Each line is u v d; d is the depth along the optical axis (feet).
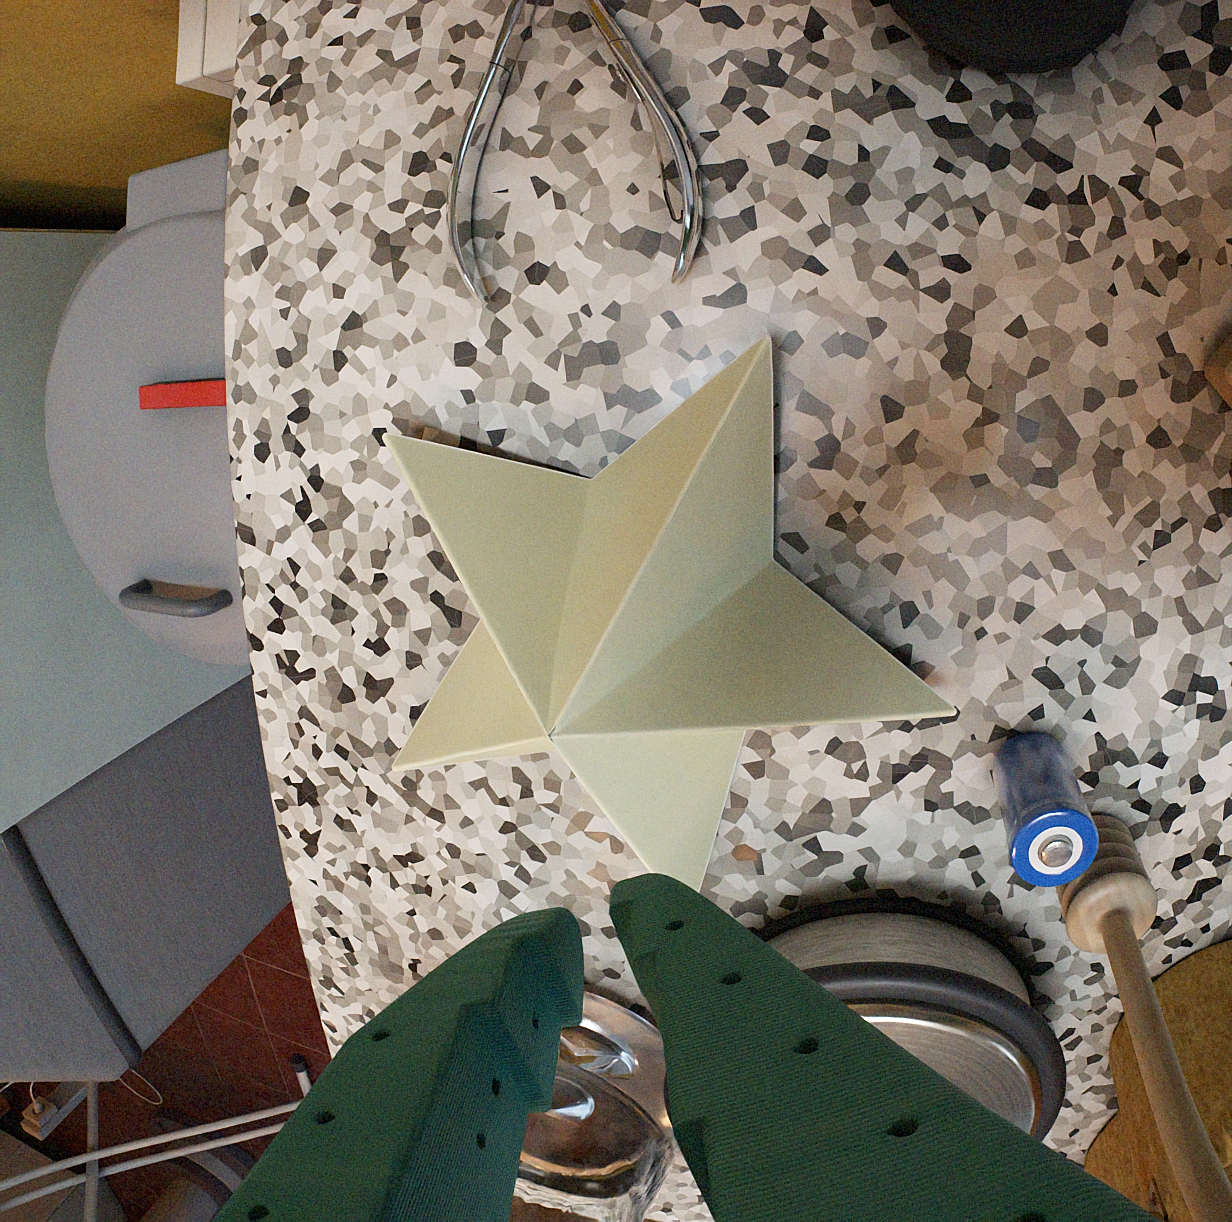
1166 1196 0.411
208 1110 6.623
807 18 0.414
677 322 0.504
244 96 0.523
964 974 0.487
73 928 2.711
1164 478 0.446
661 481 0.466
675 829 0.540
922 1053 0.479
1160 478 0.447
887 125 0.427
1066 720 0.513
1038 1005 0.586
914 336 0.467
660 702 0.448
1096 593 0.482
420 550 0.604
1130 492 0.456
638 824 0.504
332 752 0.690
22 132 1.422
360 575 0.626
